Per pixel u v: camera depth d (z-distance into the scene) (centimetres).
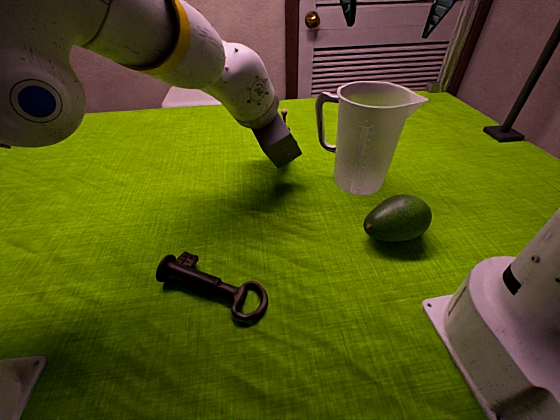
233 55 34.3
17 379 28.3
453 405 26.7
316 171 56.6
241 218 46.6
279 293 35.9
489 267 29.5
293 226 45.0
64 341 31.8
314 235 43.4
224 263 39.7
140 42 23.5
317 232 43.9
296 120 74.8
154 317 33.8
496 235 42.9
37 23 18.1
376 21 131.3
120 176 56.3
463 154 60.7
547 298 21.7
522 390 22.3
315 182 53.8
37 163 60.4
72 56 122.1
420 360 29.7
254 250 41.4
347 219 46.0
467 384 28.0
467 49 145.2
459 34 77.9
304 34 130.2
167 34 24.6
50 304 35.3
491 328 24.6
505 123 64.5
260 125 42.9
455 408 26.5
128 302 35.3
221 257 40.5
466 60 148.9
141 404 27.1
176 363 29.8
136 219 46.7
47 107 19.5
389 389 27.8
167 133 70.2
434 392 27.5
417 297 35.2
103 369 29.5
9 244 43.0
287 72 139.0
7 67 17.5
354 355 30.2
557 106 110.2
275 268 38.9
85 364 29.9
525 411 23.3
